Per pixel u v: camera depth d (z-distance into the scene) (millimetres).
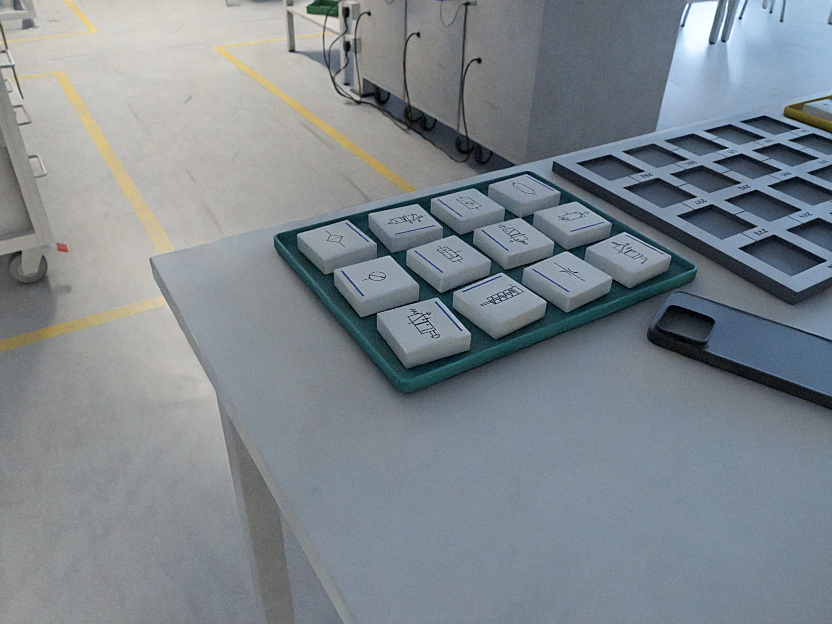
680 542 387
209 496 1345
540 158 2367
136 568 1211
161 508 1319
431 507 404
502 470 428
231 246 645
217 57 3822
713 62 3975
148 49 3931
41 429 1480
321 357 515
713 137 866
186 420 1514
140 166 2607
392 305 559
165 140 2822
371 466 429
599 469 431
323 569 372
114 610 1146
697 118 3184
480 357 502
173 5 4877
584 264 593
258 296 578
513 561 375
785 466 436
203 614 1144
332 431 453
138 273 1996
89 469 1393
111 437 1467
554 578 367
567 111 2320
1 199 1782
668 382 500
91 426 1492
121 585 1184
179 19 4536
